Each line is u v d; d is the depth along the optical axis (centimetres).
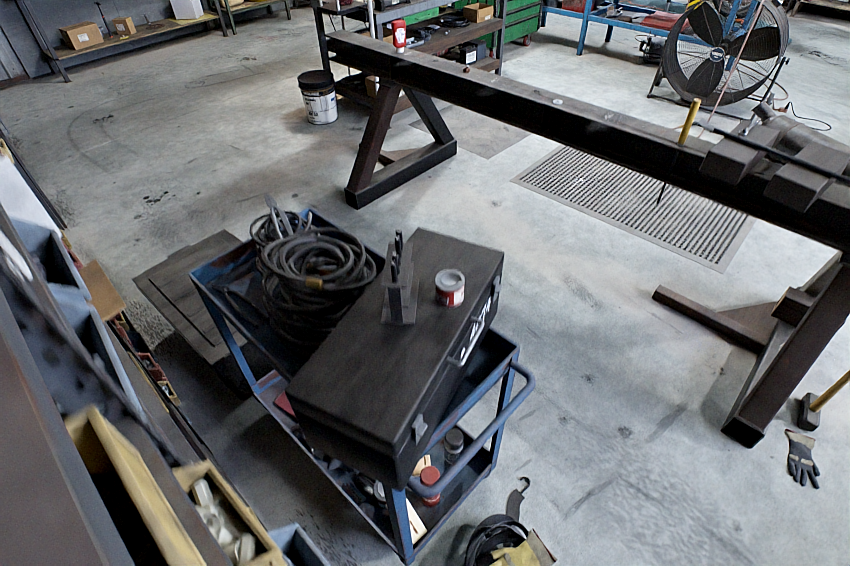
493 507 168.0
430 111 310.4
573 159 344.8
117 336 133.0
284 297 120.8
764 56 357.3
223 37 593.6
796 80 455.5
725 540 157.3
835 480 170.4
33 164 363.0
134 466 34.3
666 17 460.7
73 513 13.9
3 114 439.4
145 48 572.6
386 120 284.9
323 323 114.1
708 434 186.0
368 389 82.3
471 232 284.9
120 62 537.0
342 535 162.1
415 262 106.4
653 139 186.3
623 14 499.2
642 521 162.9
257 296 140.0
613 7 495.0
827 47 530.8
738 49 368.3
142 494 28.4
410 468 89.7
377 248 275.8
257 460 182.7
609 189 314.9
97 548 13.2
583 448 183.4
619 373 208.6
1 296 23.6
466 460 97.6
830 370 206.2
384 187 311.8
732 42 370.5
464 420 193.7
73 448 17.6
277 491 173.7
